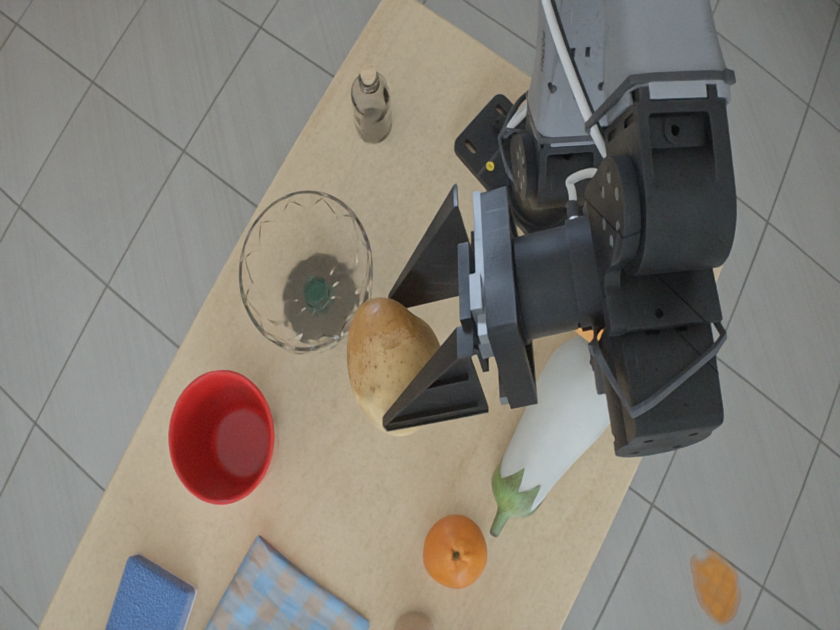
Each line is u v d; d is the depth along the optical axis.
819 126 1.717
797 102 1.728
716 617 1.506
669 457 1.569
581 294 0.417
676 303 0.376
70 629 0.643
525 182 0.591
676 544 1.536
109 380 1.588
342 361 0.693
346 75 0.745
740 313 1.628
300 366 0.692
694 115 0.339
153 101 1.708
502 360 0.420
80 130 1.695
